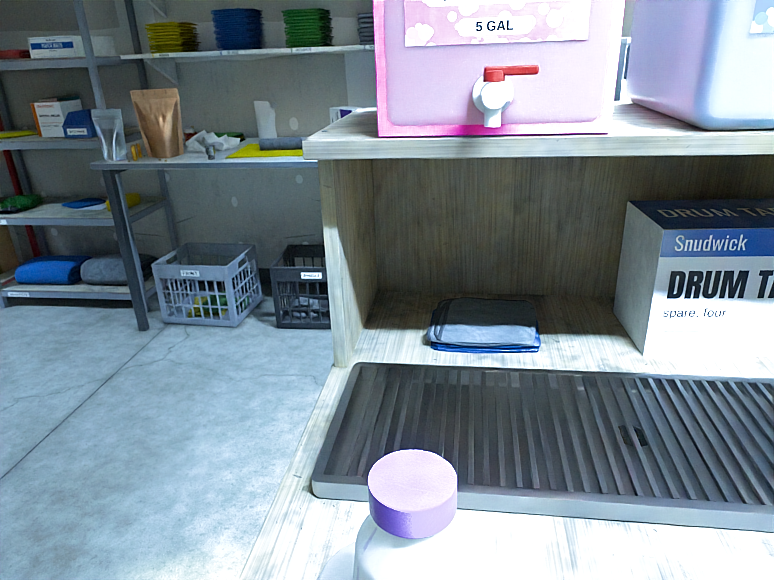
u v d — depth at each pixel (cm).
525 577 49.4
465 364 82.5
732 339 80.7
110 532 174.2
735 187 92.0
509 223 99.5
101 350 282.3
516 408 71.5
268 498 185.0
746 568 49.5
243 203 337.1
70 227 359.7
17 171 349.5
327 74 301.8
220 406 234.0
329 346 277.6
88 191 348.1
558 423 65.2
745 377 72.4
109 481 195.1
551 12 56.3
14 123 337.4
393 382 78.1
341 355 82.0
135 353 278.2
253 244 318.2
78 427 224.2
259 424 221.7
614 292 101.7
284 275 284.5
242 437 214.7
